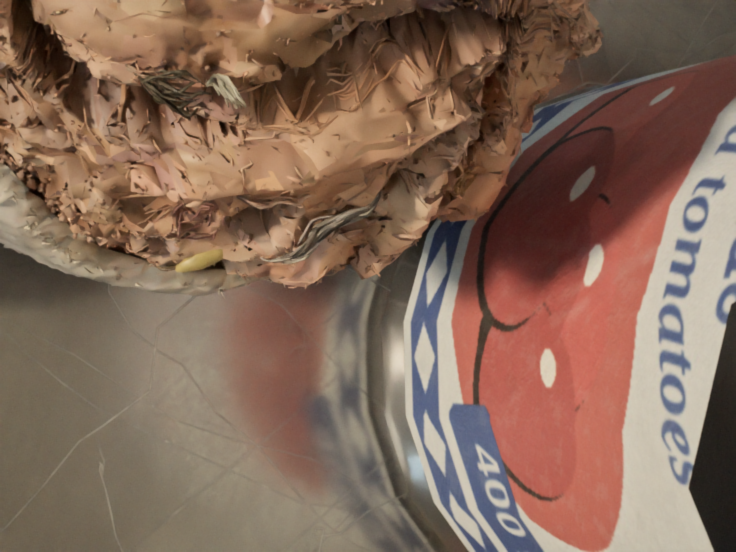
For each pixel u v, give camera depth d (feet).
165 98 0.470
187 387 0.698
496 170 0.559
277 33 0.466
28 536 0.670
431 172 0.519
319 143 0.484
